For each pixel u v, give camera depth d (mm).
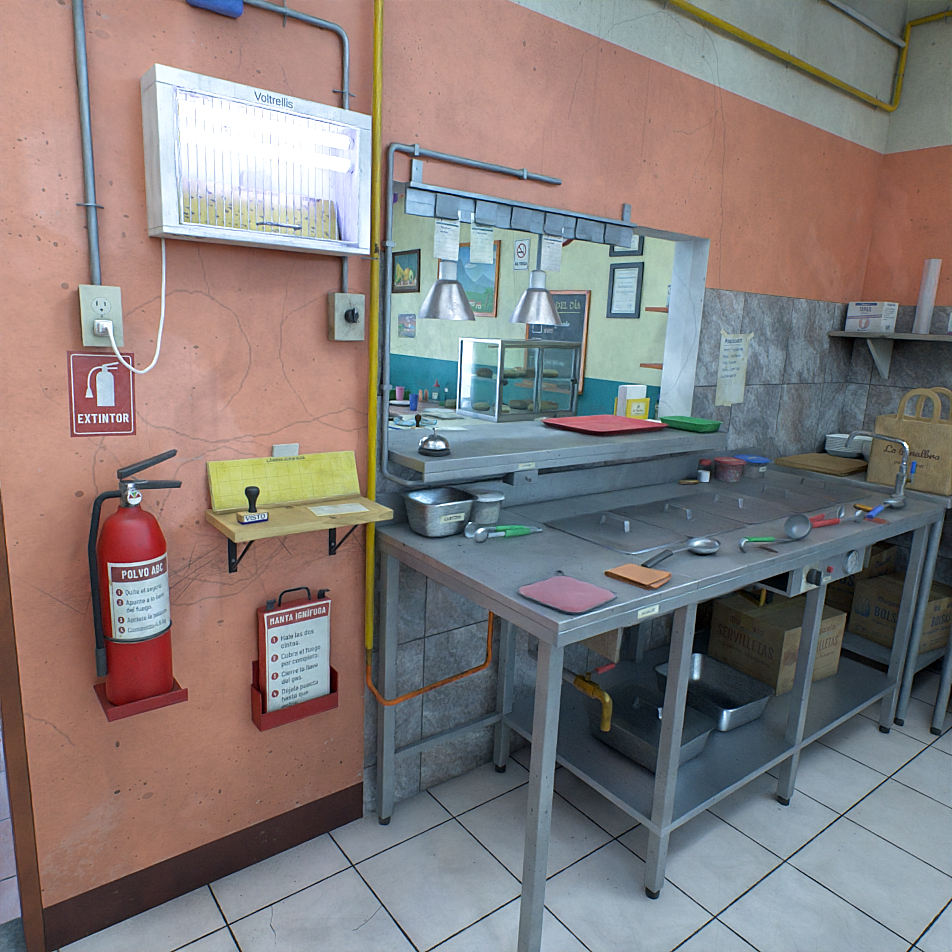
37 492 1382
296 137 1465
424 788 2175
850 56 2809
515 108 1887
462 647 2156
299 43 1516
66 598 1452
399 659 2016
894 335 2901
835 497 2430
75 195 1324
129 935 1627
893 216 3112
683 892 1830
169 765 1658
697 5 2229
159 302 1449
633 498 2319
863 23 2819
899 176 3078
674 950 1657
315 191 1479
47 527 1405
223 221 1455
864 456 3104
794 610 2556
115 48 1317
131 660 1414
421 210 1762
